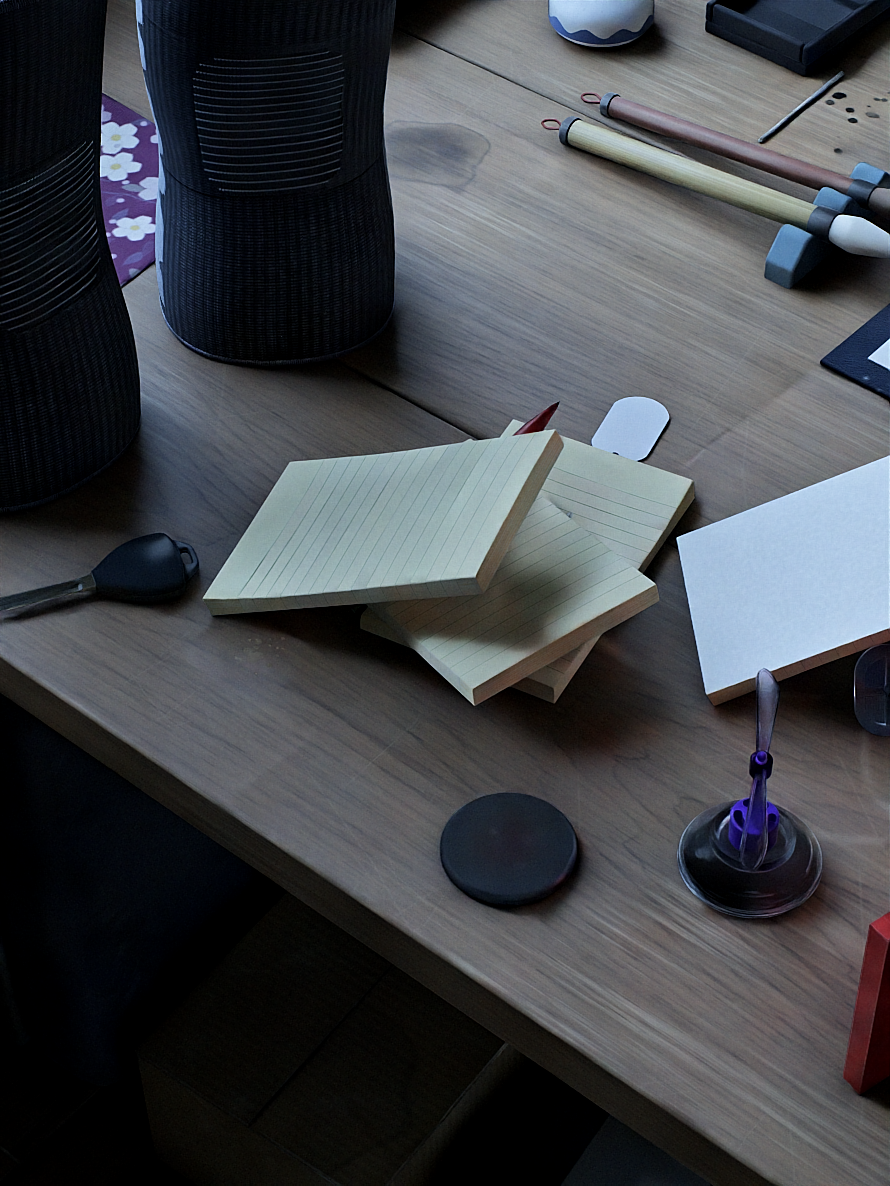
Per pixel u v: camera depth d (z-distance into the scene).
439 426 1.212
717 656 1.084
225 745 1.069
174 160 1.186
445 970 0.994
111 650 1.109
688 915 1.001
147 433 1.212
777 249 1.279
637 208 1.334
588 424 1.212
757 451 1.196
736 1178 0.932
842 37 1.428
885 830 1.030
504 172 1.359
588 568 1.091
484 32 1.457
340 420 1.217
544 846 1.018
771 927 0.996
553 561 1.099
